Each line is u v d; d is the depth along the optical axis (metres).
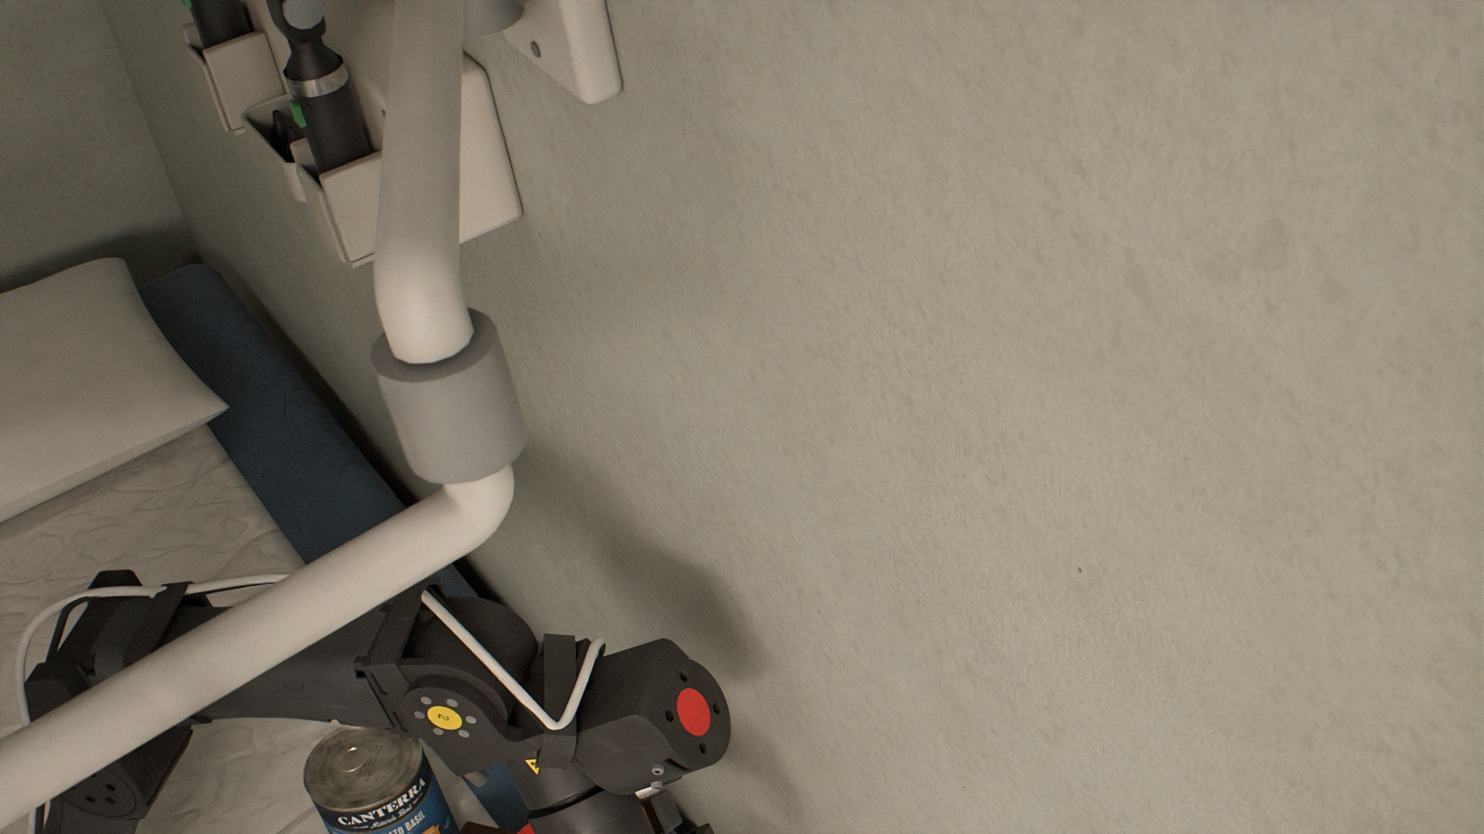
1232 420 0.574
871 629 0.915
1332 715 0.612
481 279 1.180
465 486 0.555
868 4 0.625
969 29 0.583
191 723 0.950
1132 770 0.755
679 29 0.755
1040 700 0.794
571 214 0.975
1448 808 0.585
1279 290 0.524
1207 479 0.602
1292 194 0.498
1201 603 0.645
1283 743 0.647
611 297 0.987
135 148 2.053
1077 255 0.598
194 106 1.743
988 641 0.807
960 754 0.902
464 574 1.727
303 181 0.987
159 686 0.503
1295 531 0.577
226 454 1.702
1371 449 0.526
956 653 0.843
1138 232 0.564
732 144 0.768
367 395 1.695
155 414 1.654
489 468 0.545
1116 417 0.628
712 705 0.969
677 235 0.867
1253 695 0.647
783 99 0.710
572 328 1.071
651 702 0.925
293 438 1.722
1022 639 0.778
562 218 0.990
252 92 1.099
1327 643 0.593
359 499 1.659
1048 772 0.826
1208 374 0.572
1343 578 0.568
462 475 0.542
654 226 0.885
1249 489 0.586
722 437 0.952
